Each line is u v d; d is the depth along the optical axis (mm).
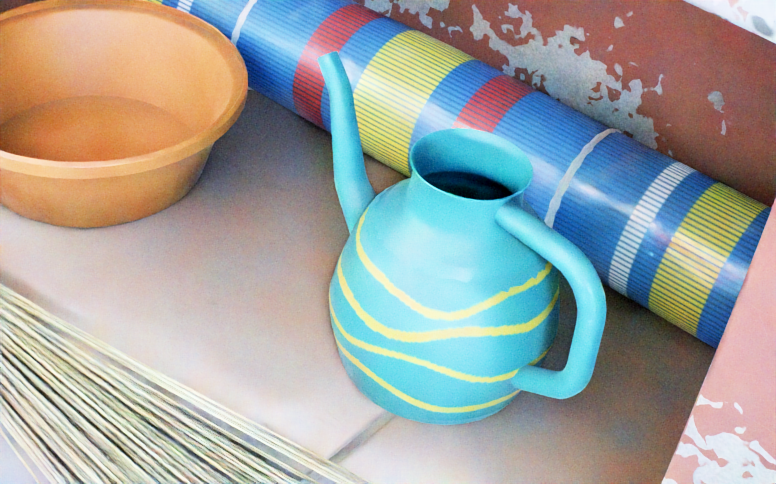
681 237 840
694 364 877
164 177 898
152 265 890
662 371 868
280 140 1033
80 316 839
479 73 941
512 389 784
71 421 734
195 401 757
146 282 875
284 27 995
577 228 880
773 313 550
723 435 602
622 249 862
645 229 852
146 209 919
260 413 791
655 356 879
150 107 1041
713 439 607
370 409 806
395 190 777
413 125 937
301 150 1025
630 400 841
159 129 1017
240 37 1016
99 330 831
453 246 732
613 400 839
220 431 752
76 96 1042
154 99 1043
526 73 1019
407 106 939
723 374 585
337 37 976
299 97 1000
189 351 827
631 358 875
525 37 1002
